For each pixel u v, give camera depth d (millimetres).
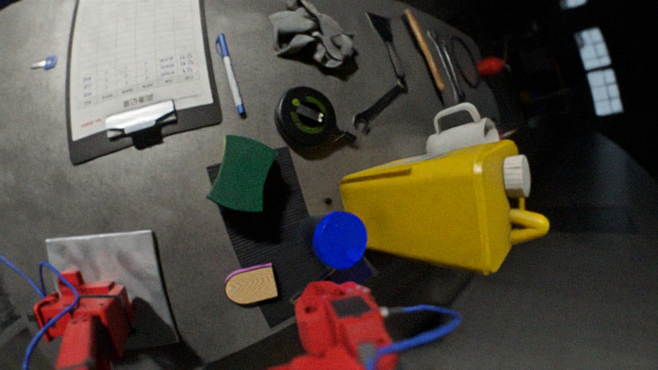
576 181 3743
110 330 120
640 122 6279
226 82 293
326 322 157
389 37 483
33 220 137
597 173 3587
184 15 245
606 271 1319
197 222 271
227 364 973
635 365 448
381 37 469
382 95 462
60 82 152
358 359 99
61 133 162
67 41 146
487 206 193
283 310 327
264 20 322
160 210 245
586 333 953
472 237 206
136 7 199
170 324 231
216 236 285
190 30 253
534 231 209
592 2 5852
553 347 1045
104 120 197
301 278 346
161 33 229
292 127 324
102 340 106
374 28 460
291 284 336
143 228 231
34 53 113
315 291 229
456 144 457
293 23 314
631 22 4229
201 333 260
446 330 105
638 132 6575
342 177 399
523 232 222
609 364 613
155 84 234
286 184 339
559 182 4133
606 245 1614
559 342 1049
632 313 764
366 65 442
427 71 571
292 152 350
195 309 260
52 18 117
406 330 1735
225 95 293
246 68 309
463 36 777
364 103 433
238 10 295
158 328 221
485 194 190
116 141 209
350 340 112
